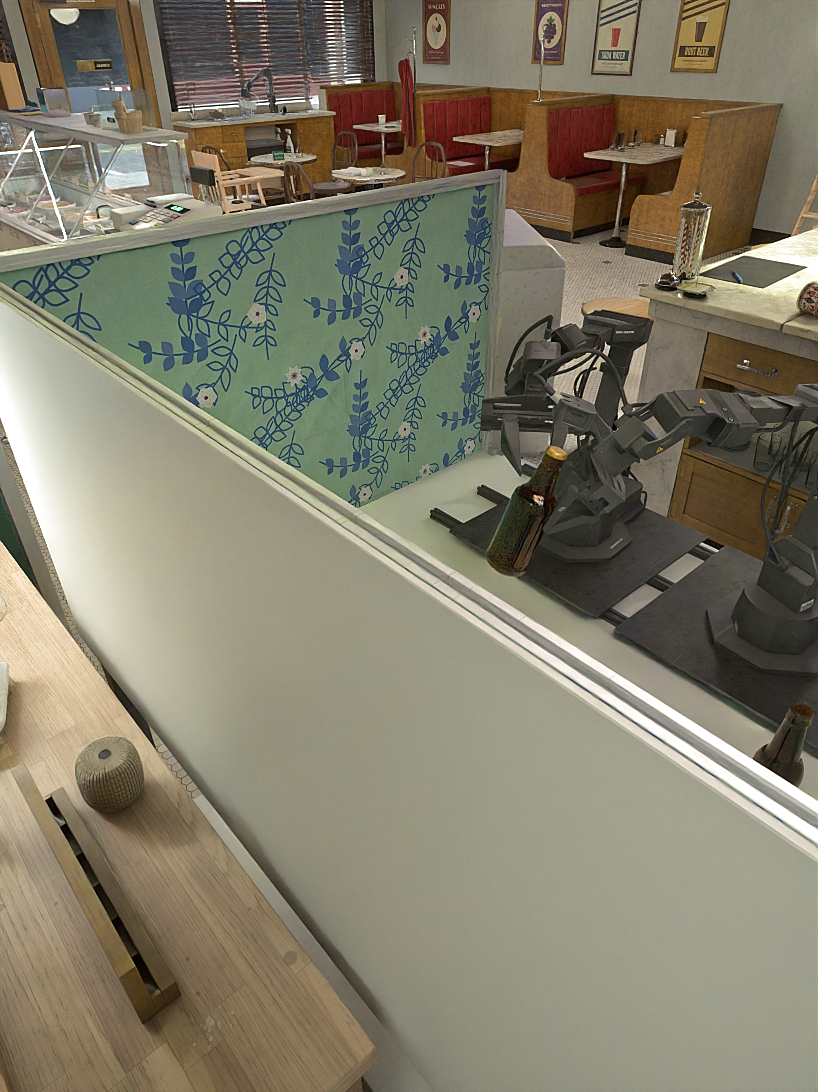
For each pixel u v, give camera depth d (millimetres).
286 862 848
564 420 906
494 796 422
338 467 1593
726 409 906
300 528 475
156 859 870
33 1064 698
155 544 740
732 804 284
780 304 2384
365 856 632
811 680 1193
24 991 752
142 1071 693
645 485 2914
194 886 842
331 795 636
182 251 1169
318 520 452
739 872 296
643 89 7030
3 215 3956
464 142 8303
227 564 605
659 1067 402
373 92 9194
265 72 8144
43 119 4183
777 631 1207
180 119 7924
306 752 641
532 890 432
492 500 1696
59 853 771
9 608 1252
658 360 2653
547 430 1061
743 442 929
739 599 1273
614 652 1290
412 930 616
